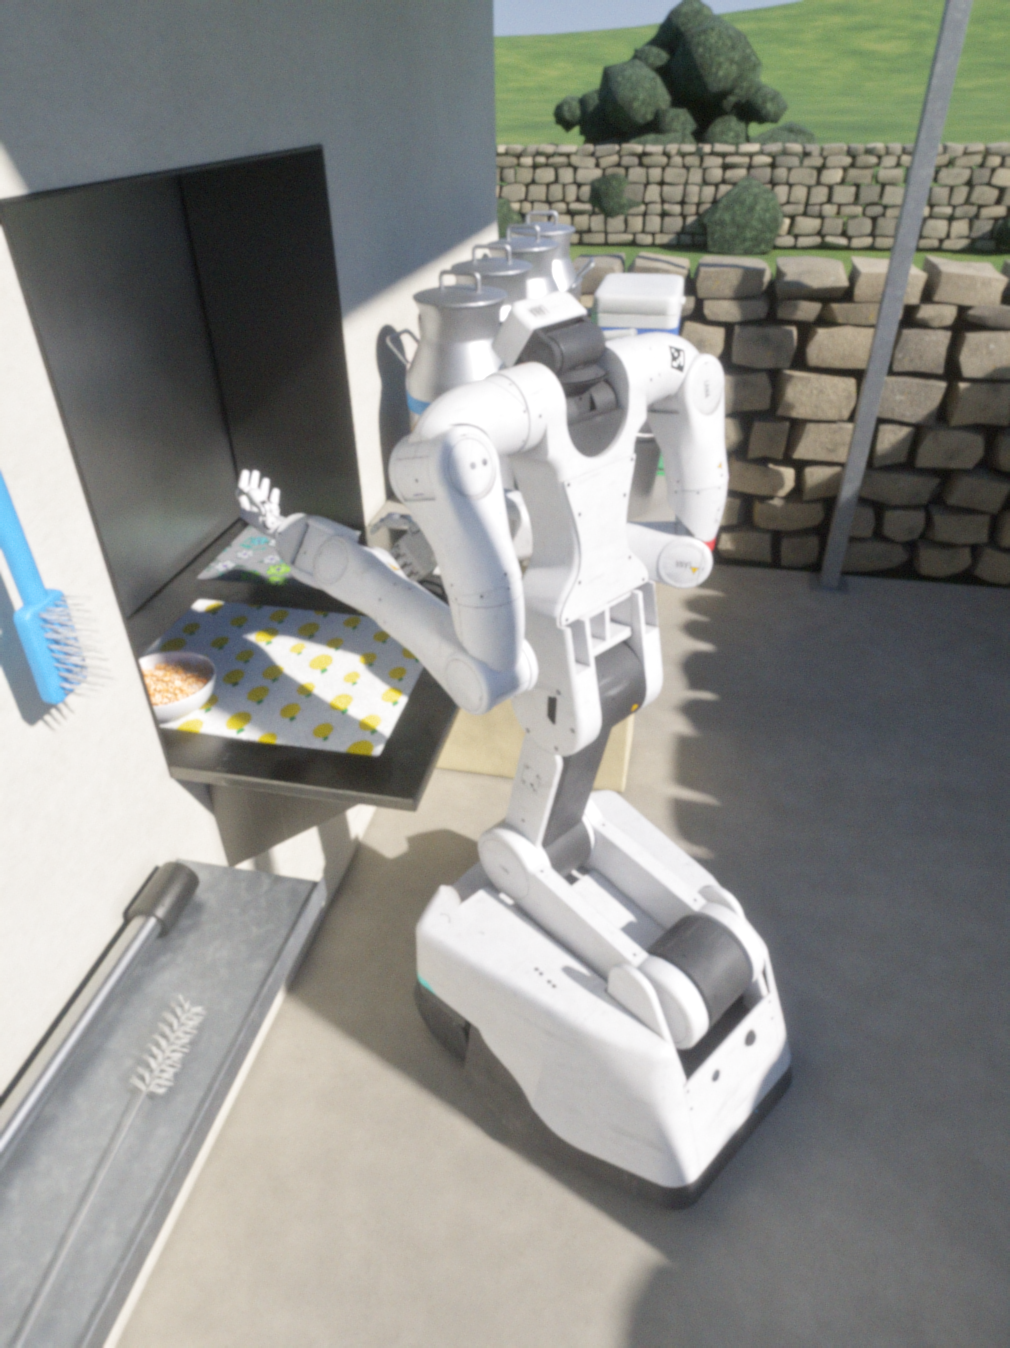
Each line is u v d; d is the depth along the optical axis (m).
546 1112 1.505
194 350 1.836
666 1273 1.446
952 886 2.123
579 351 1.098
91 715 1.148
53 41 0.958
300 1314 1.406
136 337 1.644
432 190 2.282
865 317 2.973
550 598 1.210
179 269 1.753
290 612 1.721
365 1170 1.590
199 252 1.778
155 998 1.182
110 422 1.597
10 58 0.904
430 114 2.202
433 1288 1.433
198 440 1.888
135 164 1.115
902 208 2.644
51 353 1.433
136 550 1.715
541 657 1.261
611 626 1.326
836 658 2.957
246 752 1.368
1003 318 2.890
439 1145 1.625
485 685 1.059
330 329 1.810
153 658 1.485
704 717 2.696
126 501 1.668
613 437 1.171
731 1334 1.375
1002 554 3.302
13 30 0.904
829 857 2.207
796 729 2.640
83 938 1.183
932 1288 1.423
